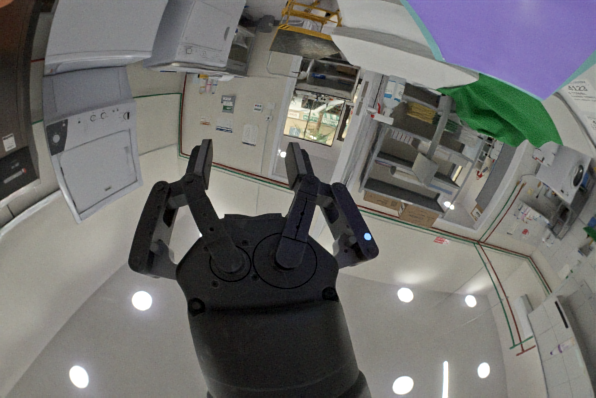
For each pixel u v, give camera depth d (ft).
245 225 0.307
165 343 4.019
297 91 11.974
